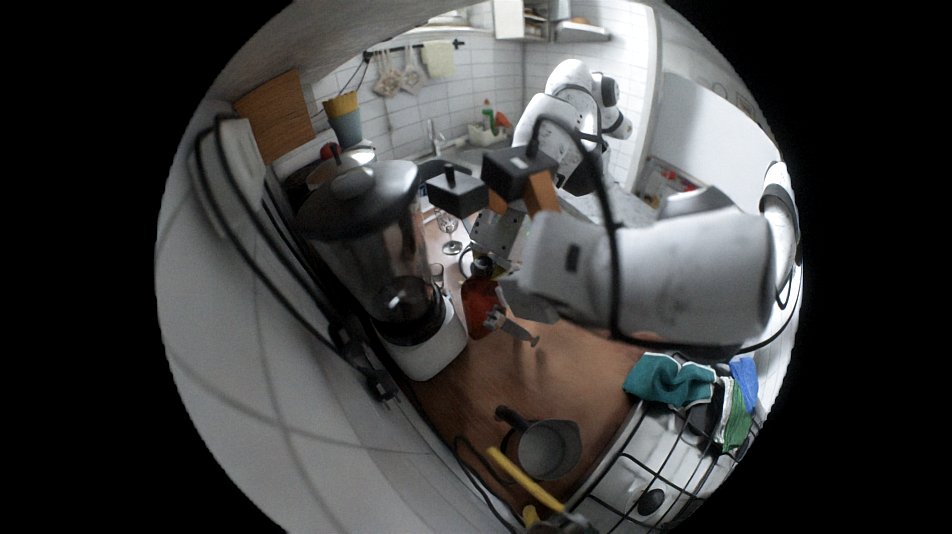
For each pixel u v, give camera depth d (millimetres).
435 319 395
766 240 60
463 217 267
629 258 146
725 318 82
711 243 91
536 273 167
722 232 87
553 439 342
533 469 309
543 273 167
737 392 243
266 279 136
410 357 393
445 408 428
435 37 891
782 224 106
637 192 2540
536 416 407
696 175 1127
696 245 100
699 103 815
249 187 109
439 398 443
